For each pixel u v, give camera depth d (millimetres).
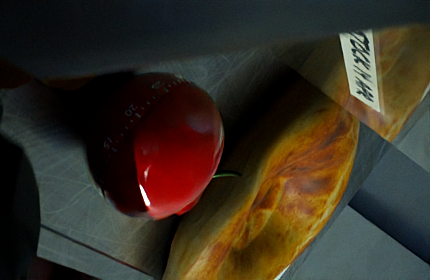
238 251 687
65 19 92
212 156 403
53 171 411
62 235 298
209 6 86
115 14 90
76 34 96
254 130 593
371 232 2172
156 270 635
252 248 707
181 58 108
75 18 92
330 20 88
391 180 2242
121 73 409
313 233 745
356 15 86
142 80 399
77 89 384
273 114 600
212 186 588
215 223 581
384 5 83
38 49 101
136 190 389
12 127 358
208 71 494
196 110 394
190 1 85
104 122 391
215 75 506
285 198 713
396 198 2227
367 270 2149
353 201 2243
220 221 581
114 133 386
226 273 665
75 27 94
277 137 592
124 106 389
